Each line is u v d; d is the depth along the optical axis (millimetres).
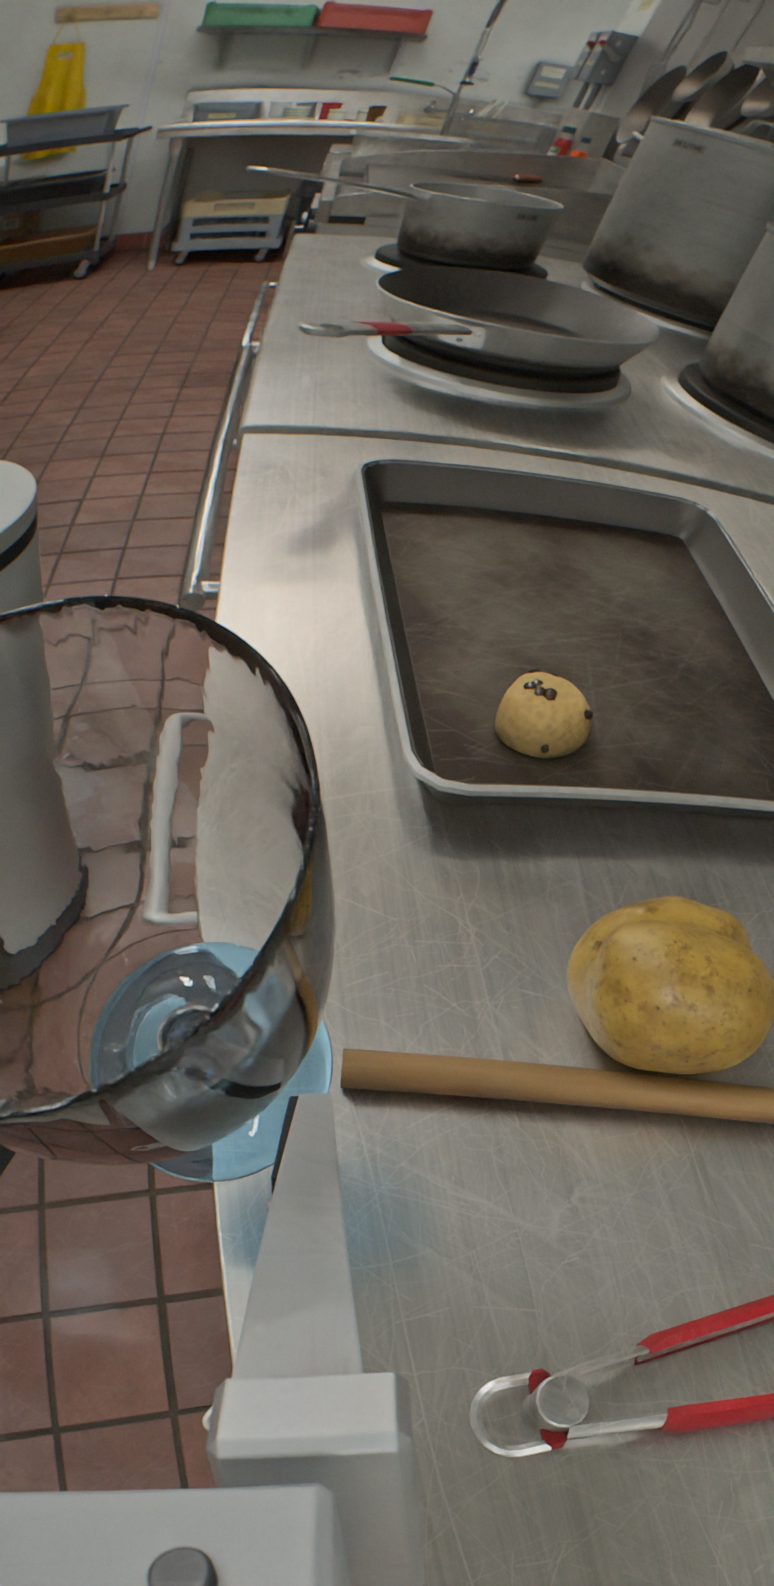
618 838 393
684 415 625
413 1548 102
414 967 334
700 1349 325
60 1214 1057
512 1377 283
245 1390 92
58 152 1277
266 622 369
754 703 466
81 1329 1026
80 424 1561
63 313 1785
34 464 1458
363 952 329
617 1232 328
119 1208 1090
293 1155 147
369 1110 309
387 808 355
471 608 418
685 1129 353
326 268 597
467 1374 292
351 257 631
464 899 353
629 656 445
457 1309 298
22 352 1626
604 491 479
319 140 1888
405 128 1726
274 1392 93
